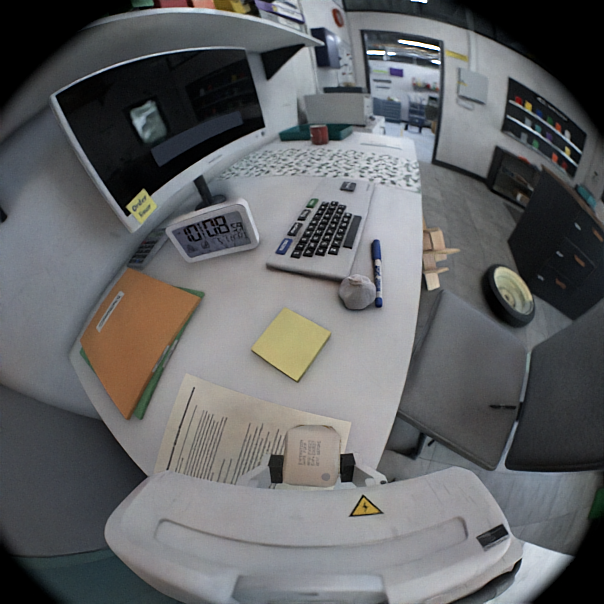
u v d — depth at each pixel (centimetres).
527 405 31.3
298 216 39.2
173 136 25.6
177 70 14.8
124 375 27.8
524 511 31.5
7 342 16.8
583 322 16.5
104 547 9.9
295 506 7.9
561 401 18.4
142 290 37.0
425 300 107.8
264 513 7.4
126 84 9.9
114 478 29.1
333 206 38.8
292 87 72.8
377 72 291.0
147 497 6.8
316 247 33.6
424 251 102.0
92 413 45.7
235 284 34.4
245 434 22.8
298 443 12.5
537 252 75.6
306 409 23.3
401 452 74.7
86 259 36.6
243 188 54.4
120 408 24.9
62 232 26.9
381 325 26.7
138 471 39.2
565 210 35.2
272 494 8.8
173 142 26.4
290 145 75.4
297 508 7.8
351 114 78.7
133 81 10.4
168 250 45.0
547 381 26.5
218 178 64.9
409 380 48.2
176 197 56.7
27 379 23.0
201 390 26.4
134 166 22.6
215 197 53.4
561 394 19.3
